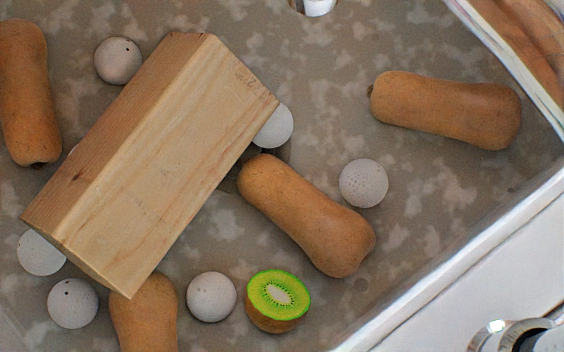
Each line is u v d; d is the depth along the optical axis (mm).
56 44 1018
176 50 922
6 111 957
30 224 891
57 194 893
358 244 919
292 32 1020
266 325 920
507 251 661
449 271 658
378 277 969
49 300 932
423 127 968
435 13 1023
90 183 861
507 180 988
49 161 966
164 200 889
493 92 948
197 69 889
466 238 911
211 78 896
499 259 660
